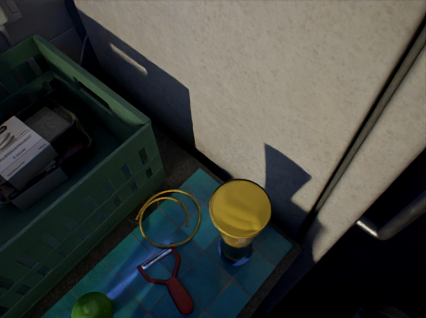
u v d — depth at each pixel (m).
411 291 1.368
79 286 0.529
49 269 0.495
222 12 0.356
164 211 0.592
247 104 0.436
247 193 0.417
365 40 0.261
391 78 0.292
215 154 0.617
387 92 0.294
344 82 0.302
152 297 0.519
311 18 0.283
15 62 0.586
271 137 0.446
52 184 0.595
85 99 0.619
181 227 0.576
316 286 1.384
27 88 0.632
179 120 0.634
